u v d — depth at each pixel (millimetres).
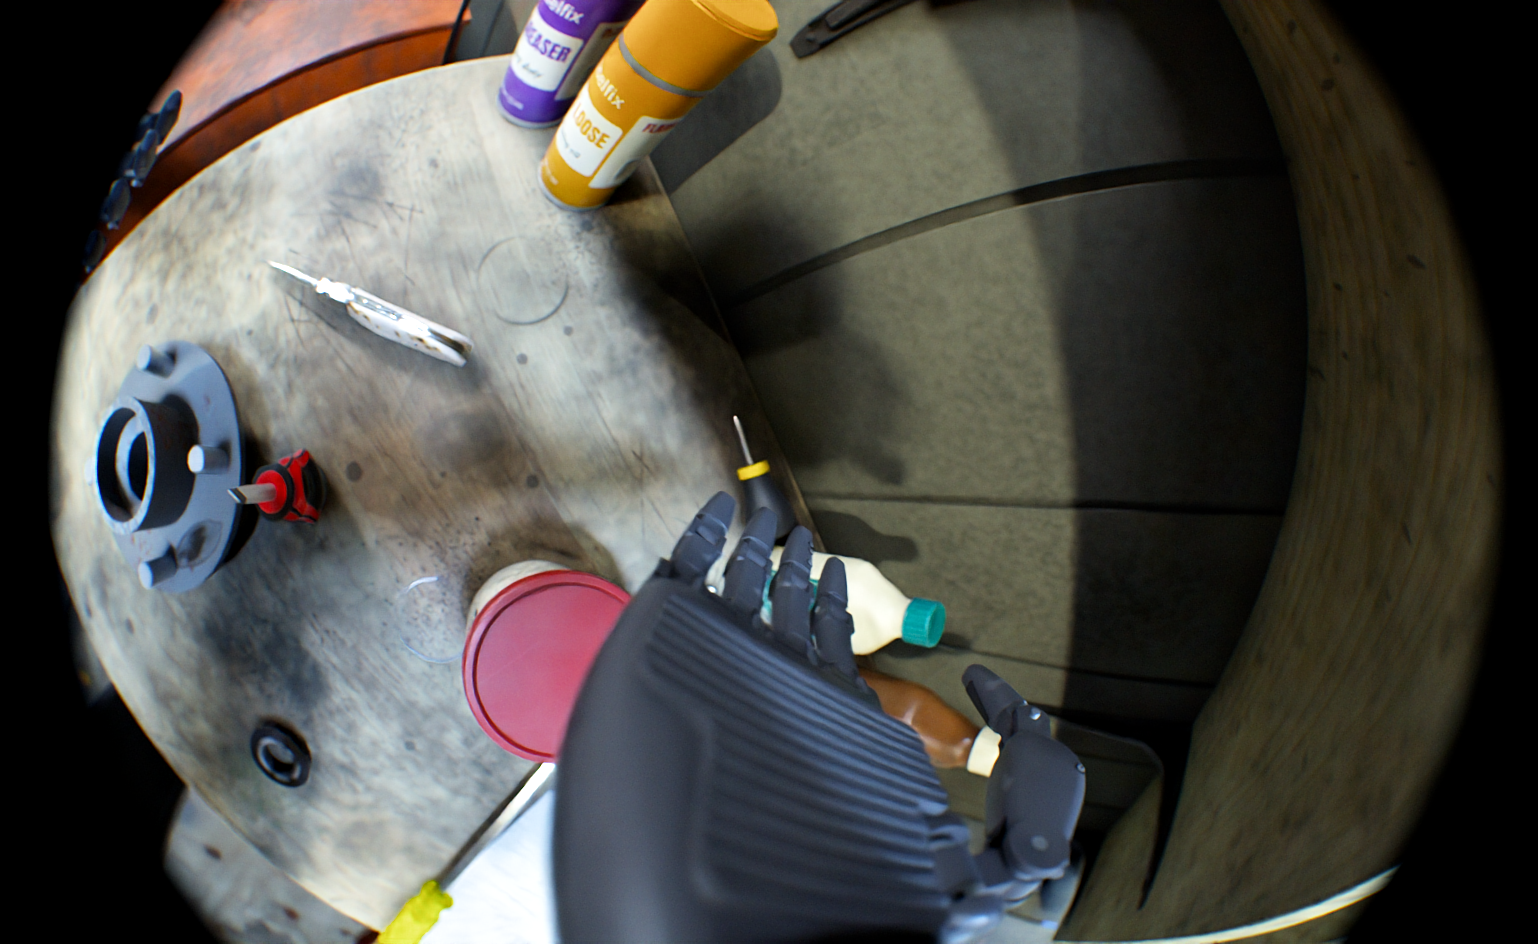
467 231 198
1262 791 70
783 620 130
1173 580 213
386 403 175
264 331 104
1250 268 99
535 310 241
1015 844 52
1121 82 92
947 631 411
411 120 143
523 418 240
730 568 143
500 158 202
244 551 100
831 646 134
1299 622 93
